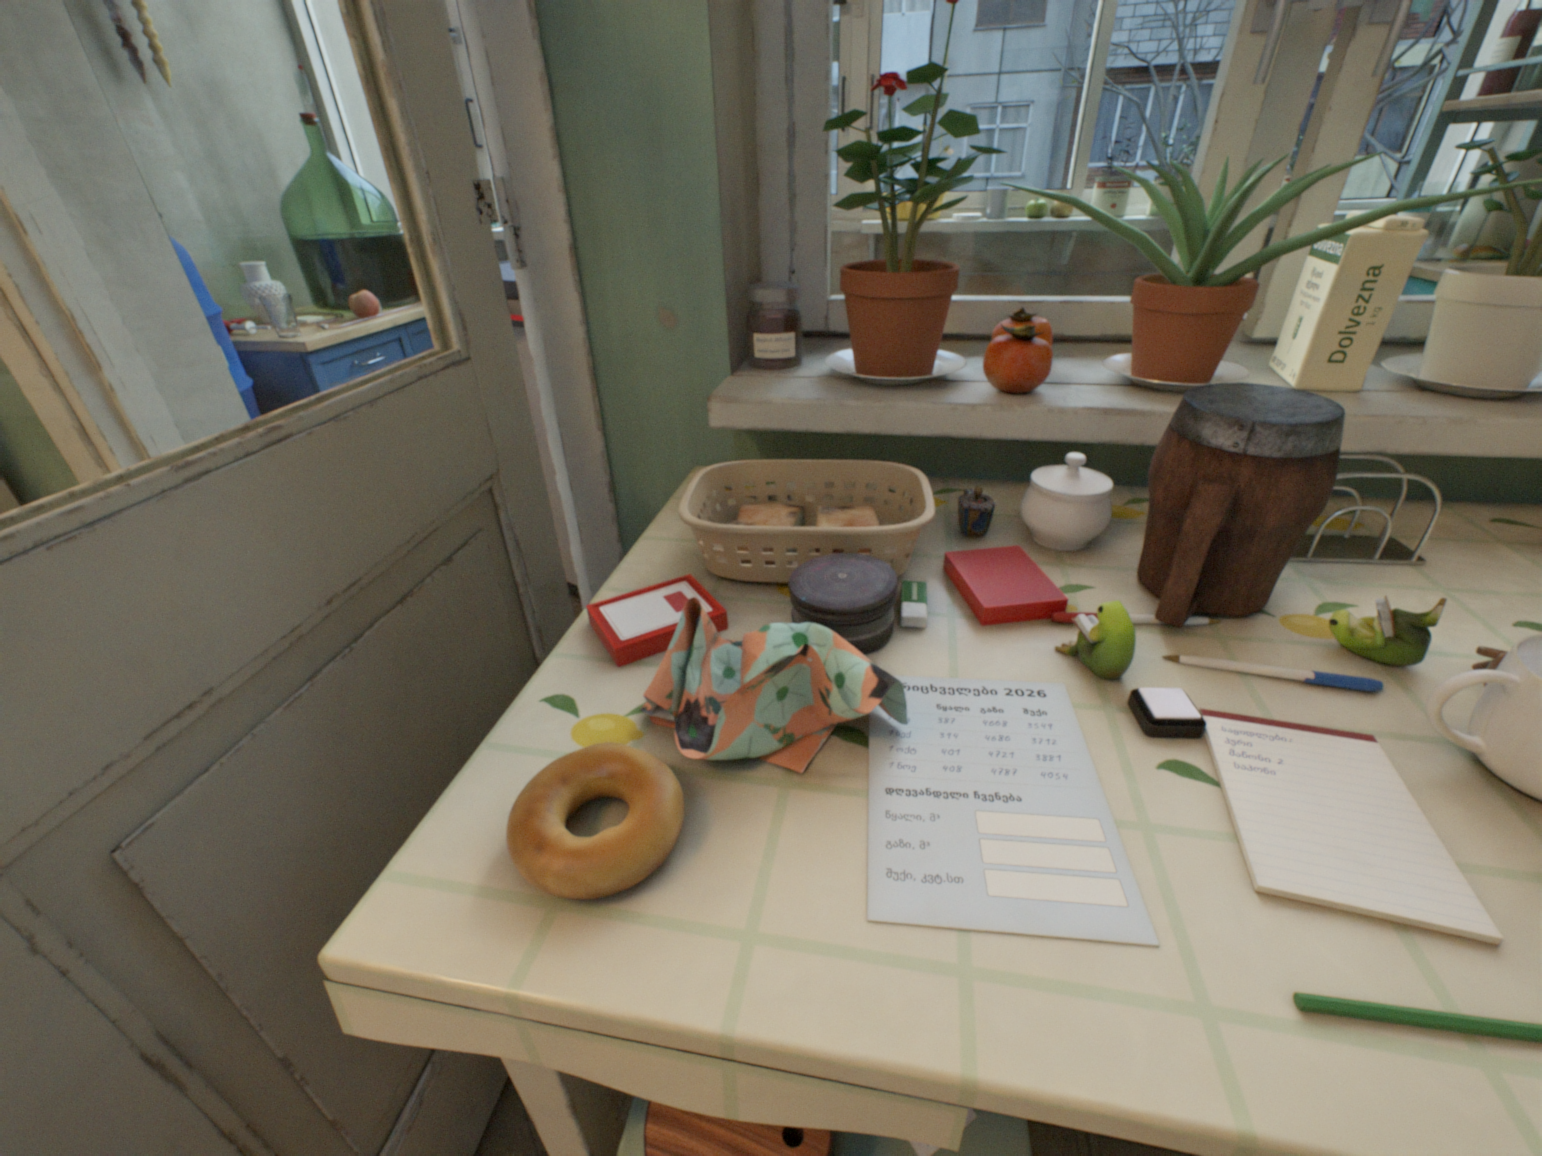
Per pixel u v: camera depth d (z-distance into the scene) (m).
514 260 0.839
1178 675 0.533
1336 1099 0.292
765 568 0.646
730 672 0.539
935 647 0.573
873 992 0.334
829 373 0.874
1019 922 0.362
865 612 0.542
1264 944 0.349
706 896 0.381
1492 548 0.689
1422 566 0.663
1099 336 1.007
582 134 0.769
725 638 0.592
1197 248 0.720
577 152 0.779
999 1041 0.314
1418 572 0.654
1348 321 0.717
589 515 1.017
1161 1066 0.304
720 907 0.375
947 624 0.601
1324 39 0.804
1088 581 0.655
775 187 0.938
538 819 0.389
